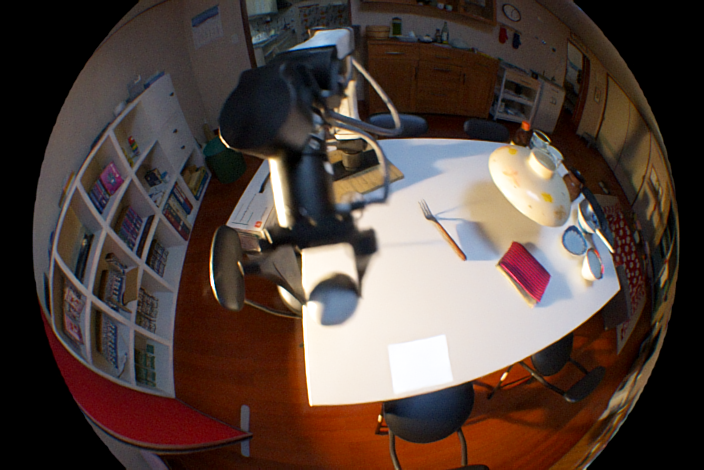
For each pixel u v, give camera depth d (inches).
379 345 18.62
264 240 7.50
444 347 18.06
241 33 54.68
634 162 43.01
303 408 37.15
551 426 24.75
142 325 37.94
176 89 54.55
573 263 20.78
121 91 23.43
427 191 27.25
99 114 17.18
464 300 20.16
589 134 88.47
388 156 30.85
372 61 64.69
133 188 35.57
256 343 44.44
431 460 28.80
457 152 31.37
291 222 8.07
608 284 17.92
